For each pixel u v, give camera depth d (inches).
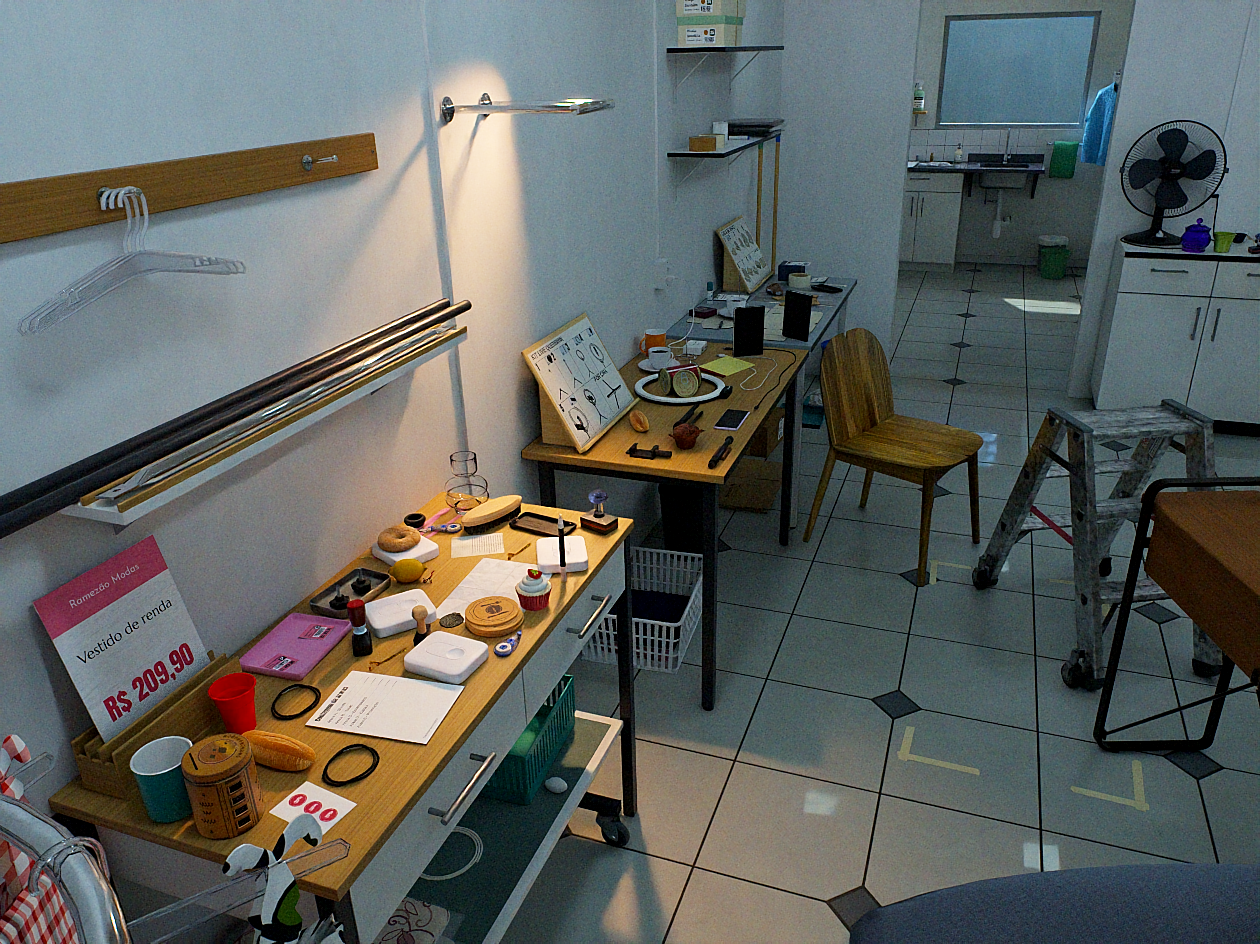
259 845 50.45
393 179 77.96
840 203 210.96
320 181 69.59
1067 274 320.77
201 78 58.24
